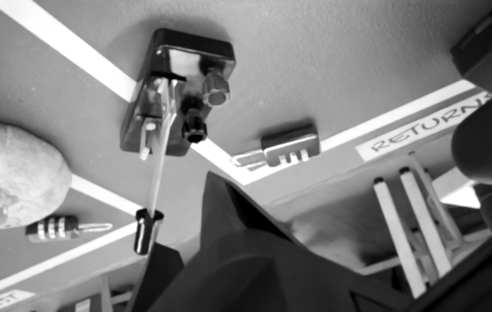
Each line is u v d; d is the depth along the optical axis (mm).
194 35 197
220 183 136
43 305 2766
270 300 56
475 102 276
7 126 225
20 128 230
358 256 2932
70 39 189
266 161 275
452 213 2252
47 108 222
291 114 257
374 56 228
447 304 58
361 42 218
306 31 206
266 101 244
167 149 247
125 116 233
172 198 318
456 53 225
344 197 2149
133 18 185
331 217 2326
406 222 2555
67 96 217
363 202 2232
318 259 67
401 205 2339
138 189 300
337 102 255
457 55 224
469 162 213
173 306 65
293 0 191
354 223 2445
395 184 2118
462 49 222
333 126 274
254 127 262
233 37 202
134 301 136
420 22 213
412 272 1781
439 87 258
